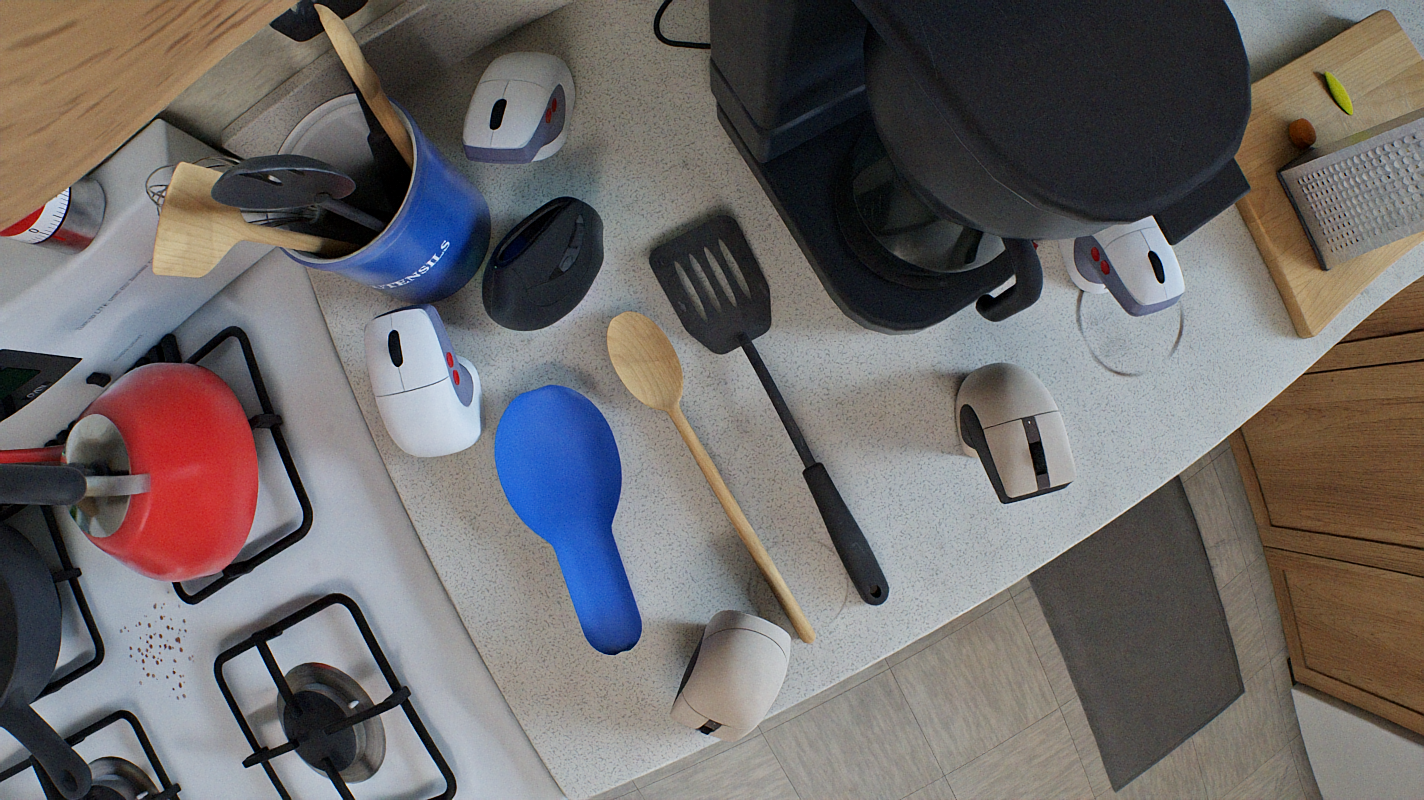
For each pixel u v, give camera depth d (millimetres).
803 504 568
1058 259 575
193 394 486
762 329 570
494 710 578
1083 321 573
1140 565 1461
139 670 578
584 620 552
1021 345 572
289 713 553
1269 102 559
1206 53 242
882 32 250
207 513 476
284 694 536
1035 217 291
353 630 580
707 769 1458
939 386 571
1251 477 1334
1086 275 556
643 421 570
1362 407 915
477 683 579
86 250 394
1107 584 1460
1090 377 571
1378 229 467
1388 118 559
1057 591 1457
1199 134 241
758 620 503
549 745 561
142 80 104
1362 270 553
